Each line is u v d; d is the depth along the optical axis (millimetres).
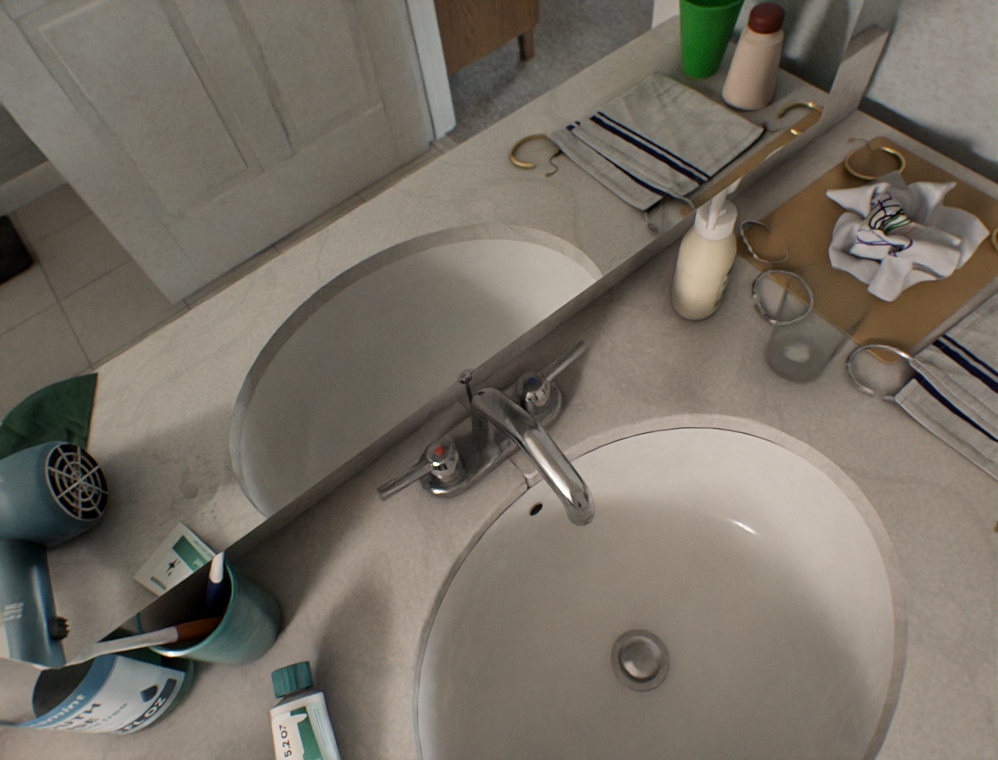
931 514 542
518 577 688
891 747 463
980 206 696
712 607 684
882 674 520
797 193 735
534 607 693
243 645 498
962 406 582
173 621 504
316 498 599
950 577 516
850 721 531
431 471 570
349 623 548
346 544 583
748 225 719
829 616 618
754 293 666
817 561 638
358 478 615
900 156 737
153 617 482
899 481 559
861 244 655
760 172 738
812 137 764
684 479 695
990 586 509
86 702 430
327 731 486
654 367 641
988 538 527
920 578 518
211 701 528
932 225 685
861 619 573
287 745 475
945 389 591
